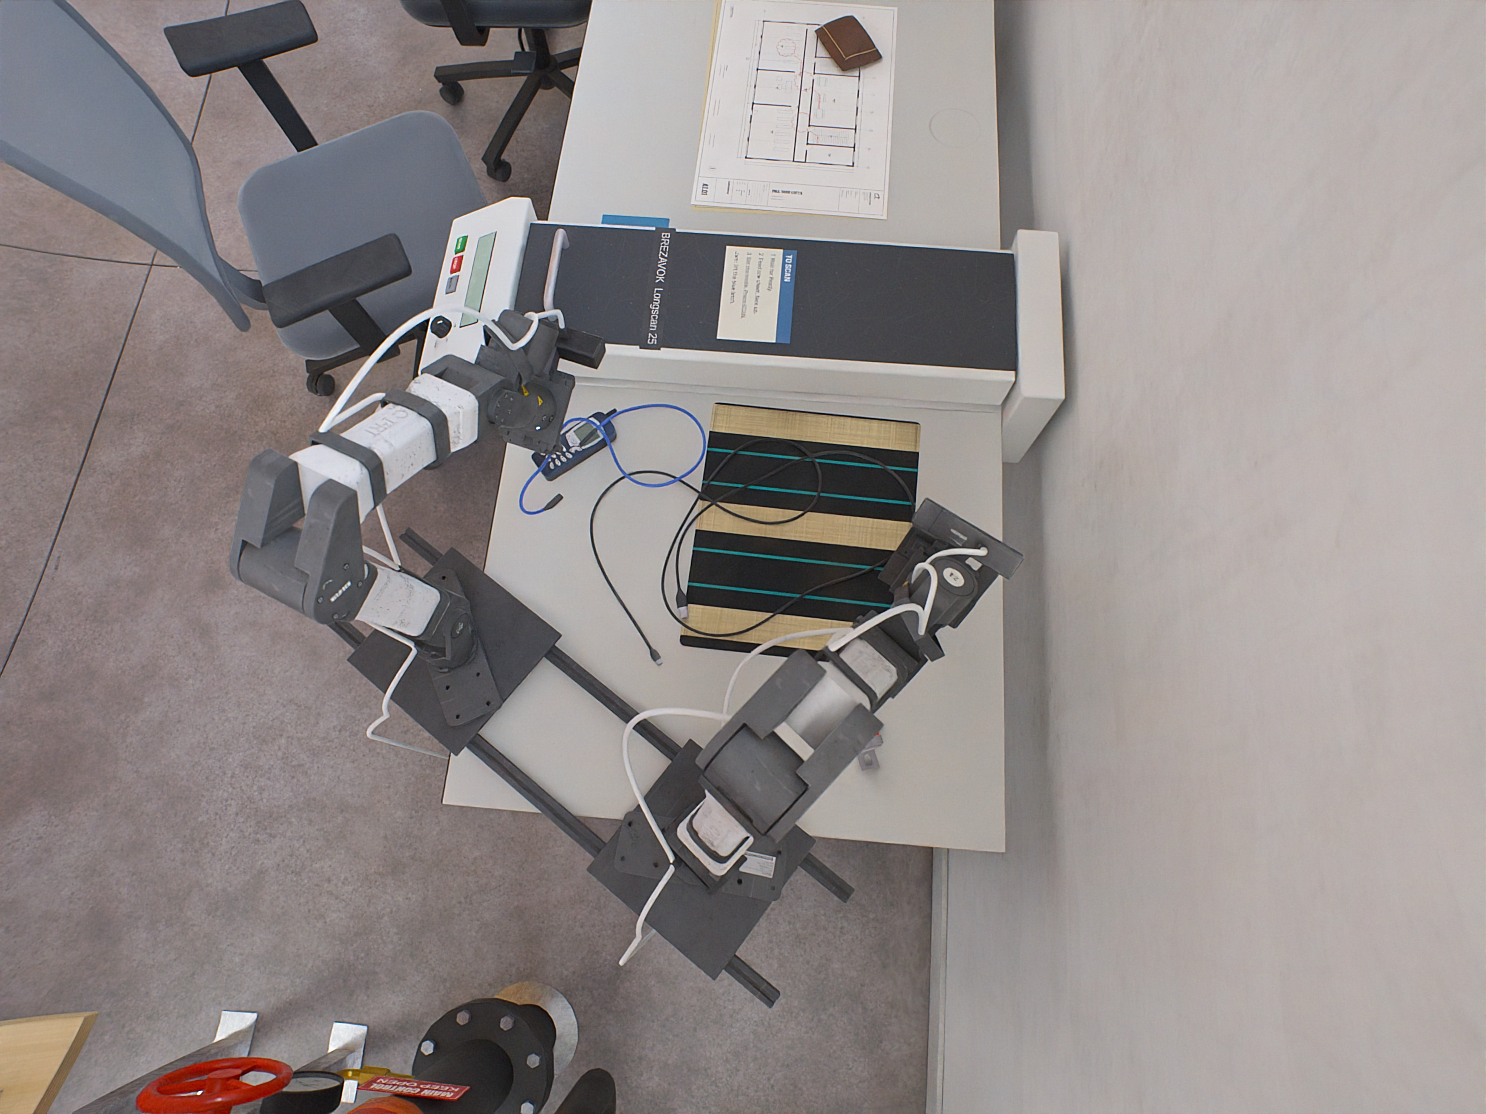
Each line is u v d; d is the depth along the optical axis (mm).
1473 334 486
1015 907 1223
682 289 1178
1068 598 1108
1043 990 1077
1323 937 561
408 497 1989
